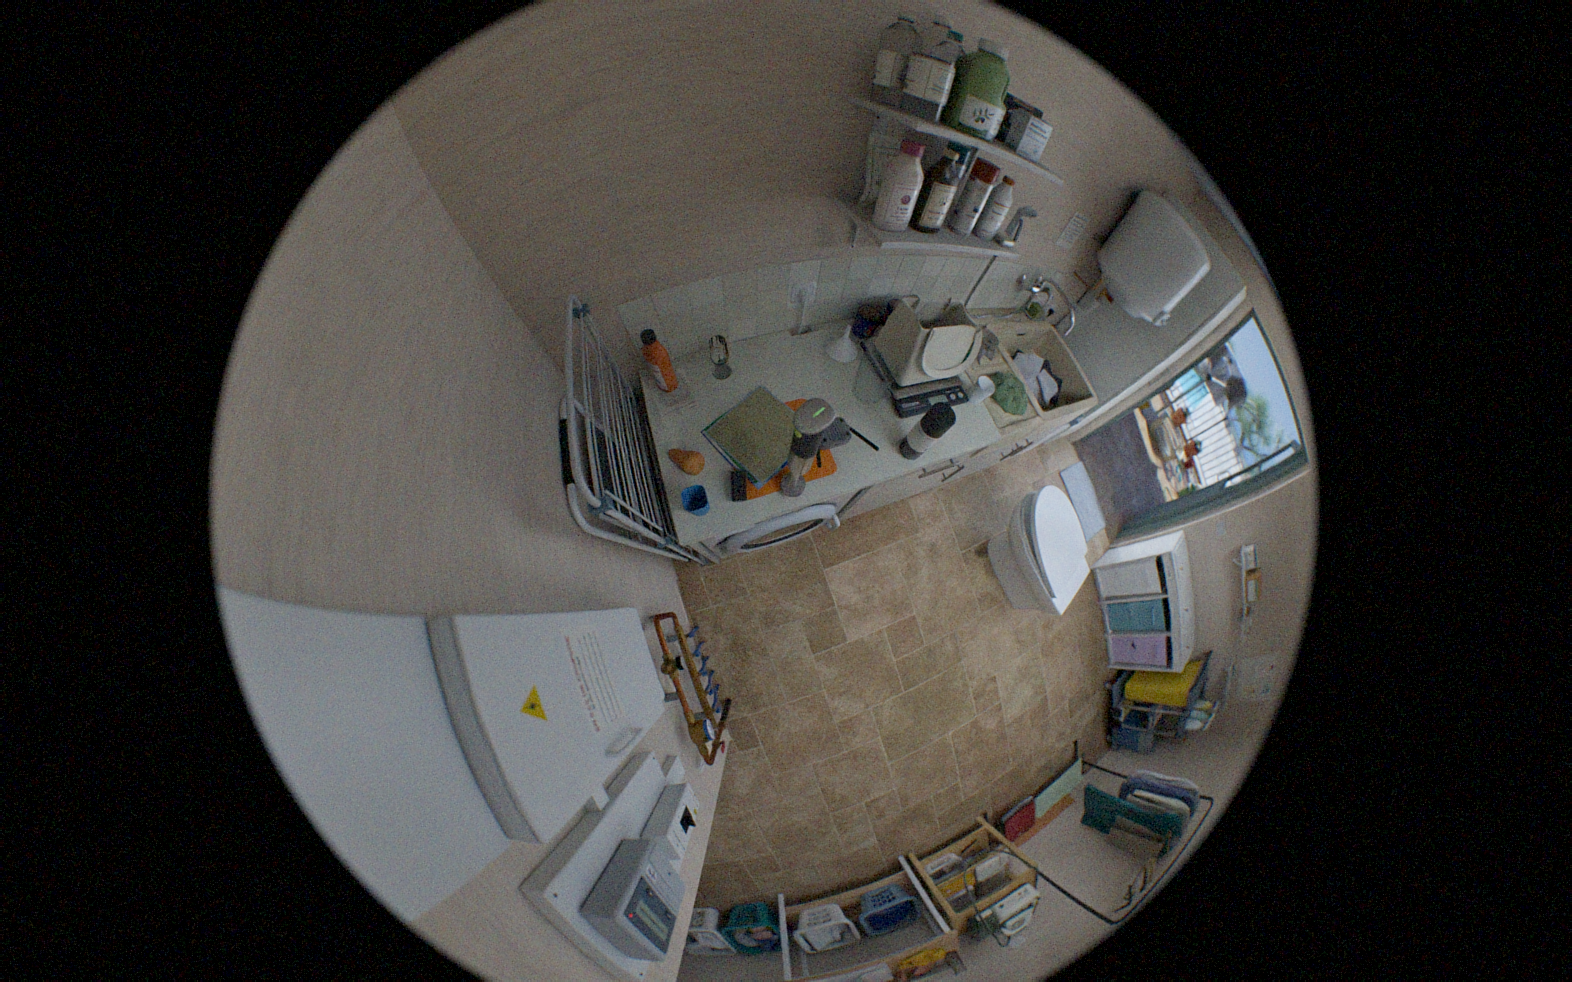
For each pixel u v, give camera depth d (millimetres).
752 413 1000
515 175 307
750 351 1075
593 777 303
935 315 922
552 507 686
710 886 1211
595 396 1094
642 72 204
